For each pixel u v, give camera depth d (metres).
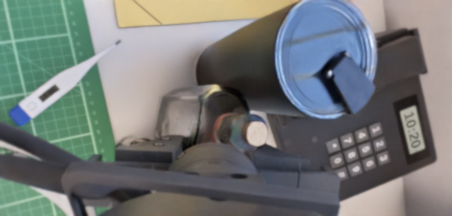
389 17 0.545
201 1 0.405
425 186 0.550
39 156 0.115
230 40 0.313
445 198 0.522
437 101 0.503
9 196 0.338
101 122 0.370
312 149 0.453
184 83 0.408
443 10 0.467
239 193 0.081
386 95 0.458
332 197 0.085
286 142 0.446
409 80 0.461
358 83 0.255
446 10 0.463
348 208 0.521
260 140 0.234
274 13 0.263
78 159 0.115
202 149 0.190
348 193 0.471
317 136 0.451
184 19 0.398
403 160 0.477
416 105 0.467
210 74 0.347
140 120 0.389
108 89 0.374
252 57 0.262
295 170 0.221
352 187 0.470
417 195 0.567
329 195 0.085
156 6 0.384
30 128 0.343
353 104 0.254
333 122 0.452
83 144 0.364
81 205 0.088
